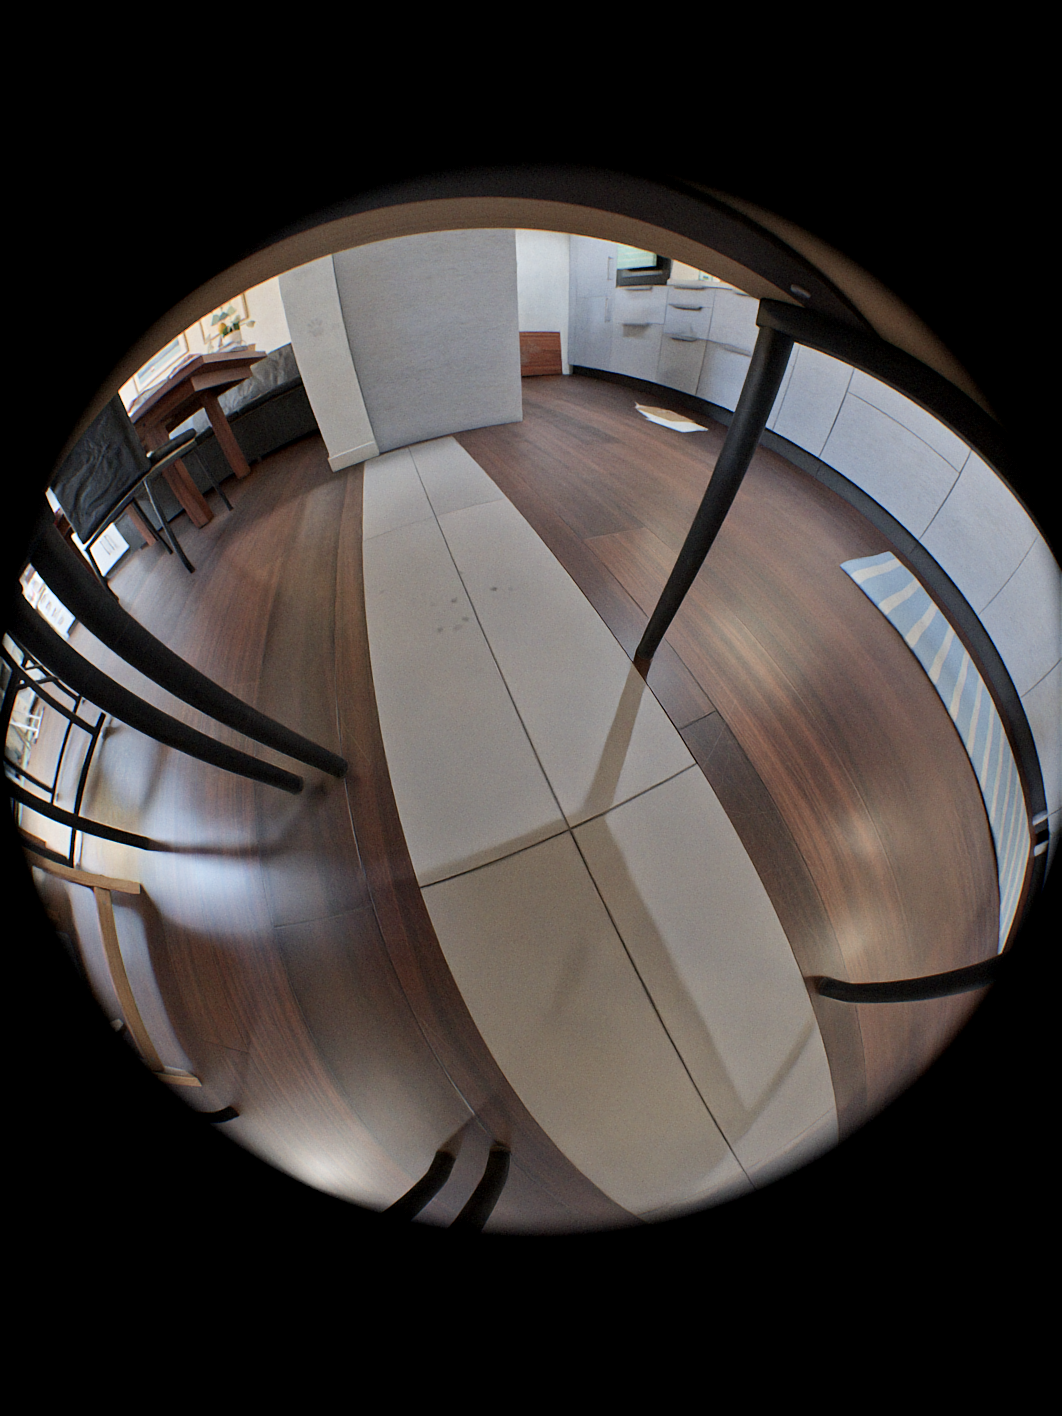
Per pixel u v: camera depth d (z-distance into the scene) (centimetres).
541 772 33.8
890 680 39.4
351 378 60.3
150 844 24.8
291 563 56.0
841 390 52.7
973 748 29.0
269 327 70.2
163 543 71.4
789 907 24.7
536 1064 18.3
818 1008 17.0
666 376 130.8
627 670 40.4
